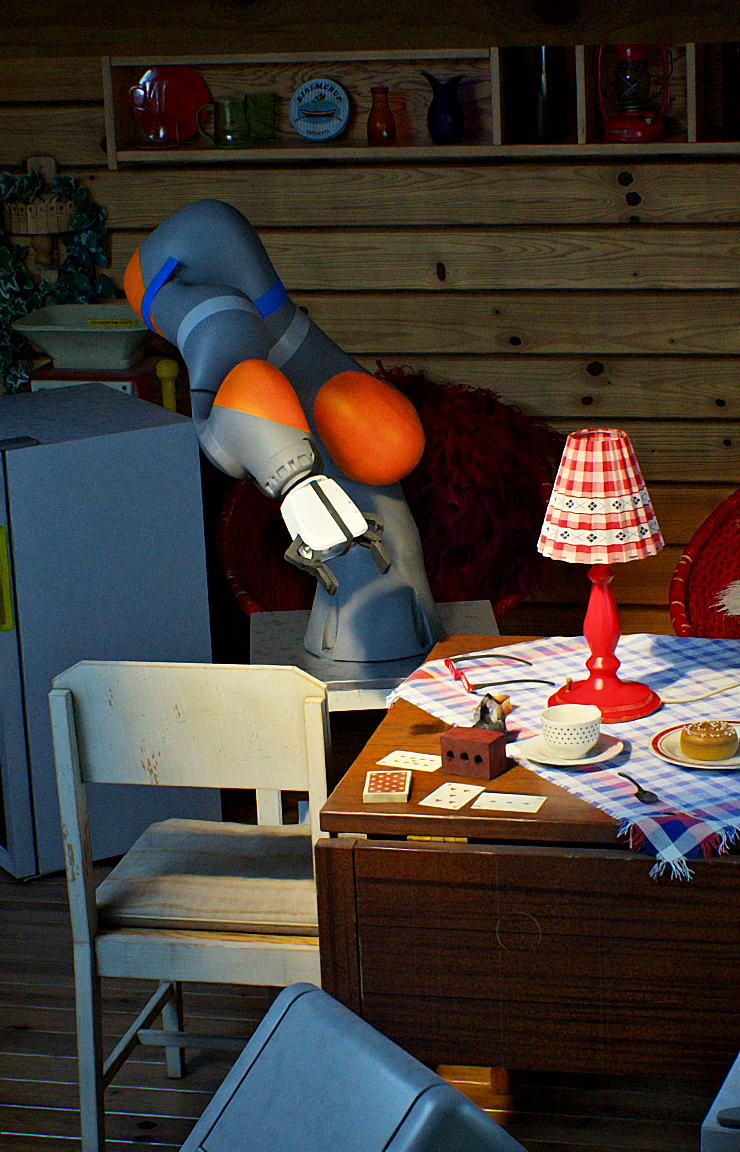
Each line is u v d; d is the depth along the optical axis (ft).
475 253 20.226
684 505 20.389
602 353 20.229
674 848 11.811
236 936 13.775
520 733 13.062
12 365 21.258
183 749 13.430
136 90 20.365
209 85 20.300
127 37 4.490
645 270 19.985
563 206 19.990
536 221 20.063
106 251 20.844
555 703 13.322
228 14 4.444
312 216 20.420
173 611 18.278
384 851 12.059
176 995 15.194
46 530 17.706
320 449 15.243
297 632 15.880
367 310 20.521
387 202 20.268
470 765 12.510
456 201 20.153
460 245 20.235
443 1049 12.253
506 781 12.456
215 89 20.298
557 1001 12.070
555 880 11.919
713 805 12.047
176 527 18.157
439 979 12.166
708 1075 12.007
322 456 15.286
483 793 12.318
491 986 12.120
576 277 20.109
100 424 18.072
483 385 20.481
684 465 20.308
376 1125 8.827
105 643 18.083
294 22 4.424
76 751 13.533
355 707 15.030
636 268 19.995
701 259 19.874
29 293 20.951
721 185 19.701
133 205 20.700
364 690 15.011
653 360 20.158
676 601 18.631
